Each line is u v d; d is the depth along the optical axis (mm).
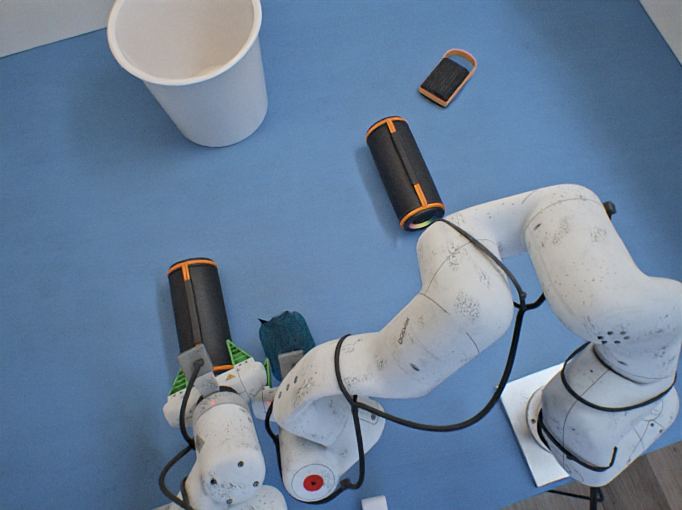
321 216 1146
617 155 1172
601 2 1310
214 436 649
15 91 1277
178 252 1129
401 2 1329
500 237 584
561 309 504
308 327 1068
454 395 1016
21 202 1179
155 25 1115
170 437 1007
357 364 605
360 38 1297
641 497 1712
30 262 1132
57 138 1231
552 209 549
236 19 1137
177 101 1032
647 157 1168
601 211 545
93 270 1122
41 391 1042
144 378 1044
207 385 733
